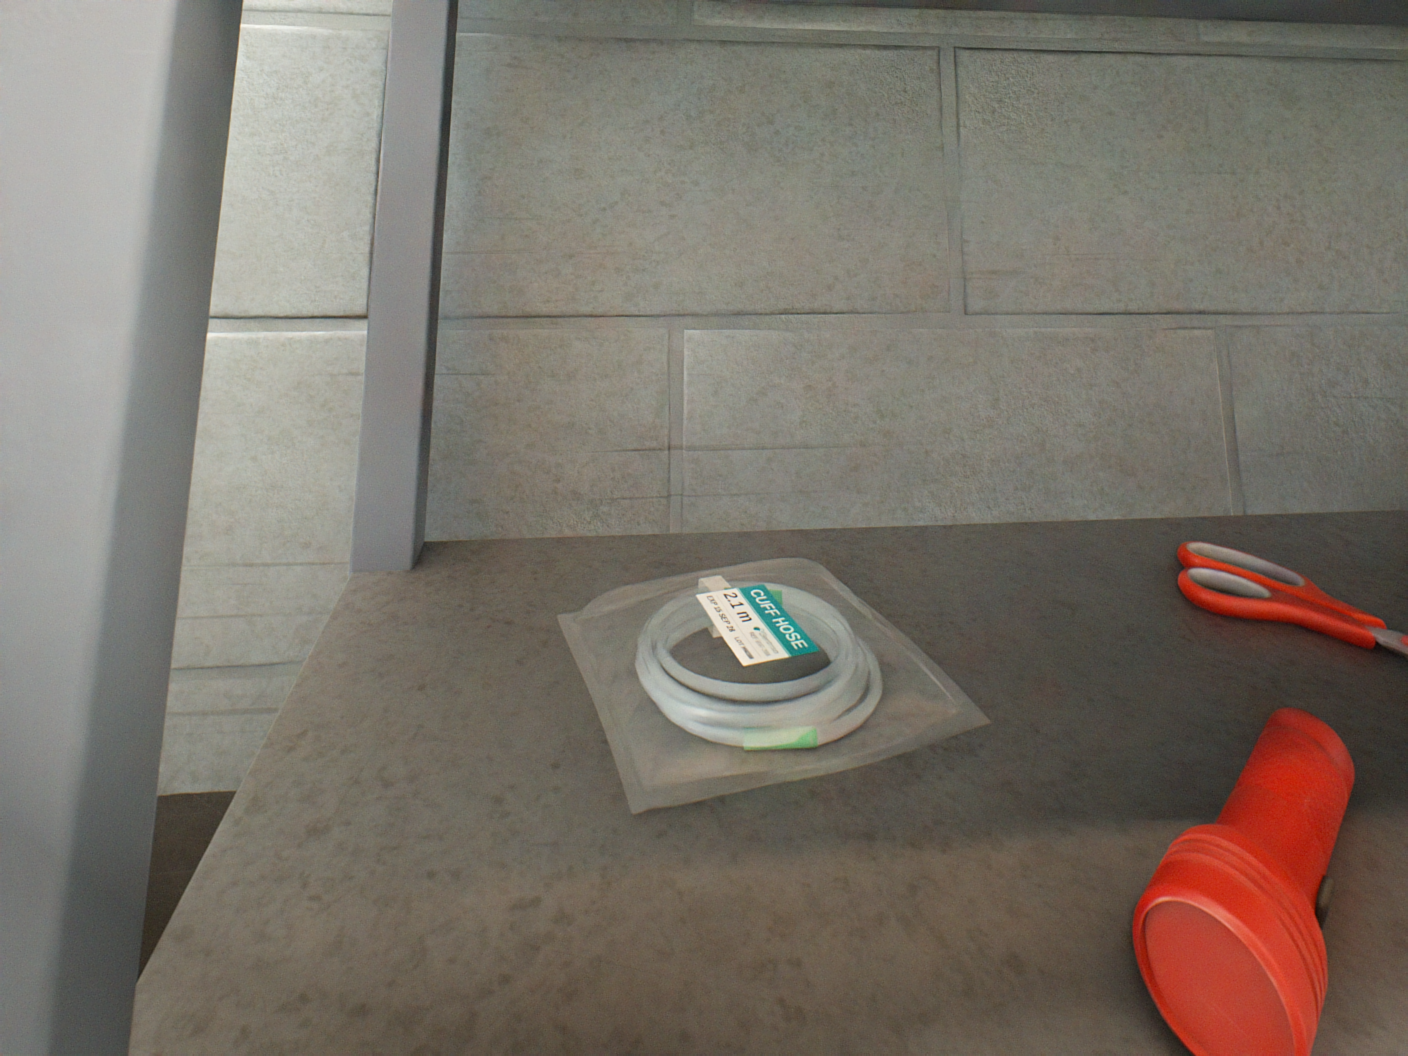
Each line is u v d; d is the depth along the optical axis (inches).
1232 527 22.91
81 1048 6.43
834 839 12.43
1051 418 24.99
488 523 22.81
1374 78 28.15
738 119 25.52
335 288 23.41
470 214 24.15
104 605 6.54
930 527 22.58
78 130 7.02
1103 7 24.45
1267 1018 9.11
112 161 7.01
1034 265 25.72
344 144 24.08
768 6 26.23
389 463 20.22
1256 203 26.90
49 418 6.63
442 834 12.39
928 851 12.25
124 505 6.77
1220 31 27.80
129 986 7.13
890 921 11.13
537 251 24.19
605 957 10.57
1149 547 21.68
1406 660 17.06
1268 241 26.72
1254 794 11.76
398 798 13.04
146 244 6.99
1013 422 24.85
